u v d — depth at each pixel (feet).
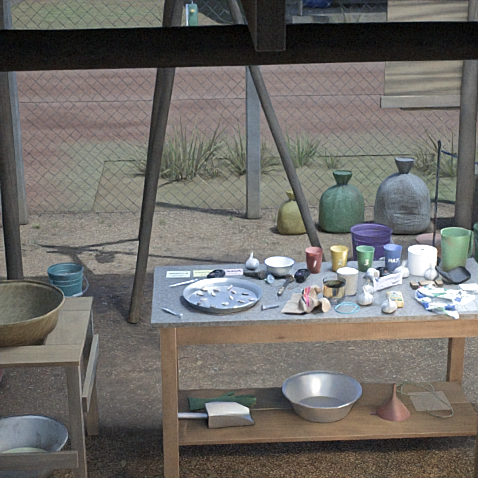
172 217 25.177
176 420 13.269
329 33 5.858
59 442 14.543
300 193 20.998
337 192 23.709
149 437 15.239
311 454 14.750
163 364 12.995
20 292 14.301
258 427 13.935
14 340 13.094
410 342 18.282
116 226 24.557
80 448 13.223
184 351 18.010
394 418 14.064
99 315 19.534
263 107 20.414
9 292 14.295
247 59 5.863
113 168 28.861
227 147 29.479
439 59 5.994
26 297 14.295
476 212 24.176
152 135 21.947
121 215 25.362
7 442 14.817
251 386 16.745
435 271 13.967
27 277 21.441
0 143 17.291
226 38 5.824
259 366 17.431
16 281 14.319
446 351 17.922
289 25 5.883
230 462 14.566
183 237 23.760
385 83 17.678
